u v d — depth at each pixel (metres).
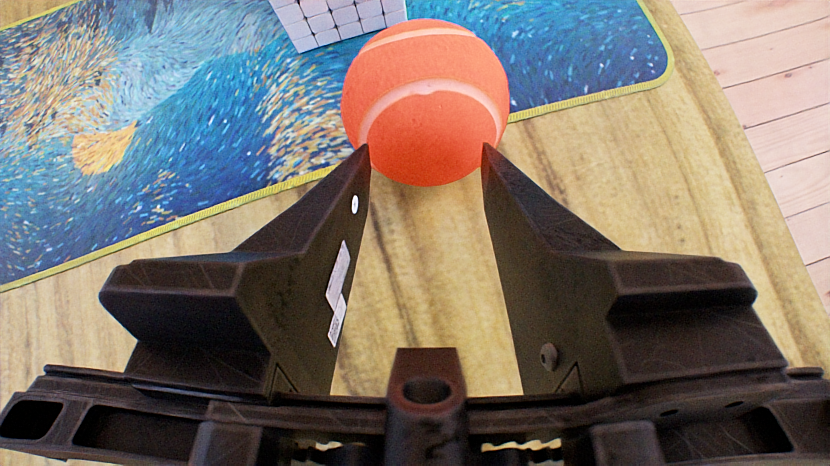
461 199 0.175
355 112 0.129
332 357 0.100
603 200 0.170
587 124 0.178
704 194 0.166
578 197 0.171
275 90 0.192
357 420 0.052
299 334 0.077
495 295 0.166
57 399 0.063
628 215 0.168
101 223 0.186
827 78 0.895
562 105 0.179
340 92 0.188
